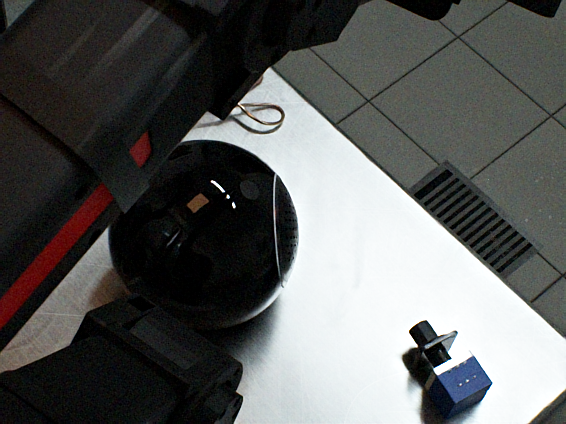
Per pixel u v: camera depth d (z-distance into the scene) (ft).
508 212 6.649
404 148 6.809
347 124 6.864
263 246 2.432
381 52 7.128
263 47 1.447
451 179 6.724
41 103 1.277
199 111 1.428
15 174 1.254
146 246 2.416
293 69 7.028
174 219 2.397
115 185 1.326
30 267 1.283
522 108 6.996
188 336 2.102
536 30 7.284
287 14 1.394
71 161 1.263
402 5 2.027
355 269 2.723
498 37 7.239
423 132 6.871
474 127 6.910
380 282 2.711
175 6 1.339
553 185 6.753
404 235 2.774
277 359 2.605
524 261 6.500
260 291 2.466
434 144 6.836
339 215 2.789
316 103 6.921
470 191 6.697
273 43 1.477
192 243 2.390
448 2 2.004
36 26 1.328
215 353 2.091
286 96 2.942
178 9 1.337
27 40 1.321
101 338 2.006
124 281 2.494
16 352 2.575
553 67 7.155
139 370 1.972
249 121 2.899
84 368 1.904
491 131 6.904
